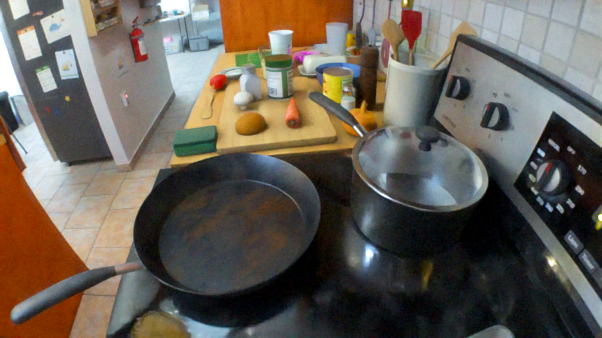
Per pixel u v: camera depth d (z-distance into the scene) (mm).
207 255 396
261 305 339
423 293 341
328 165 569
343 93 666
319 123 658
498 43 426
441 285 347
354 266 383
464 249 391
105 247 1495
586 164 234
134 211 1745
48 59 1576
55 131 1926
